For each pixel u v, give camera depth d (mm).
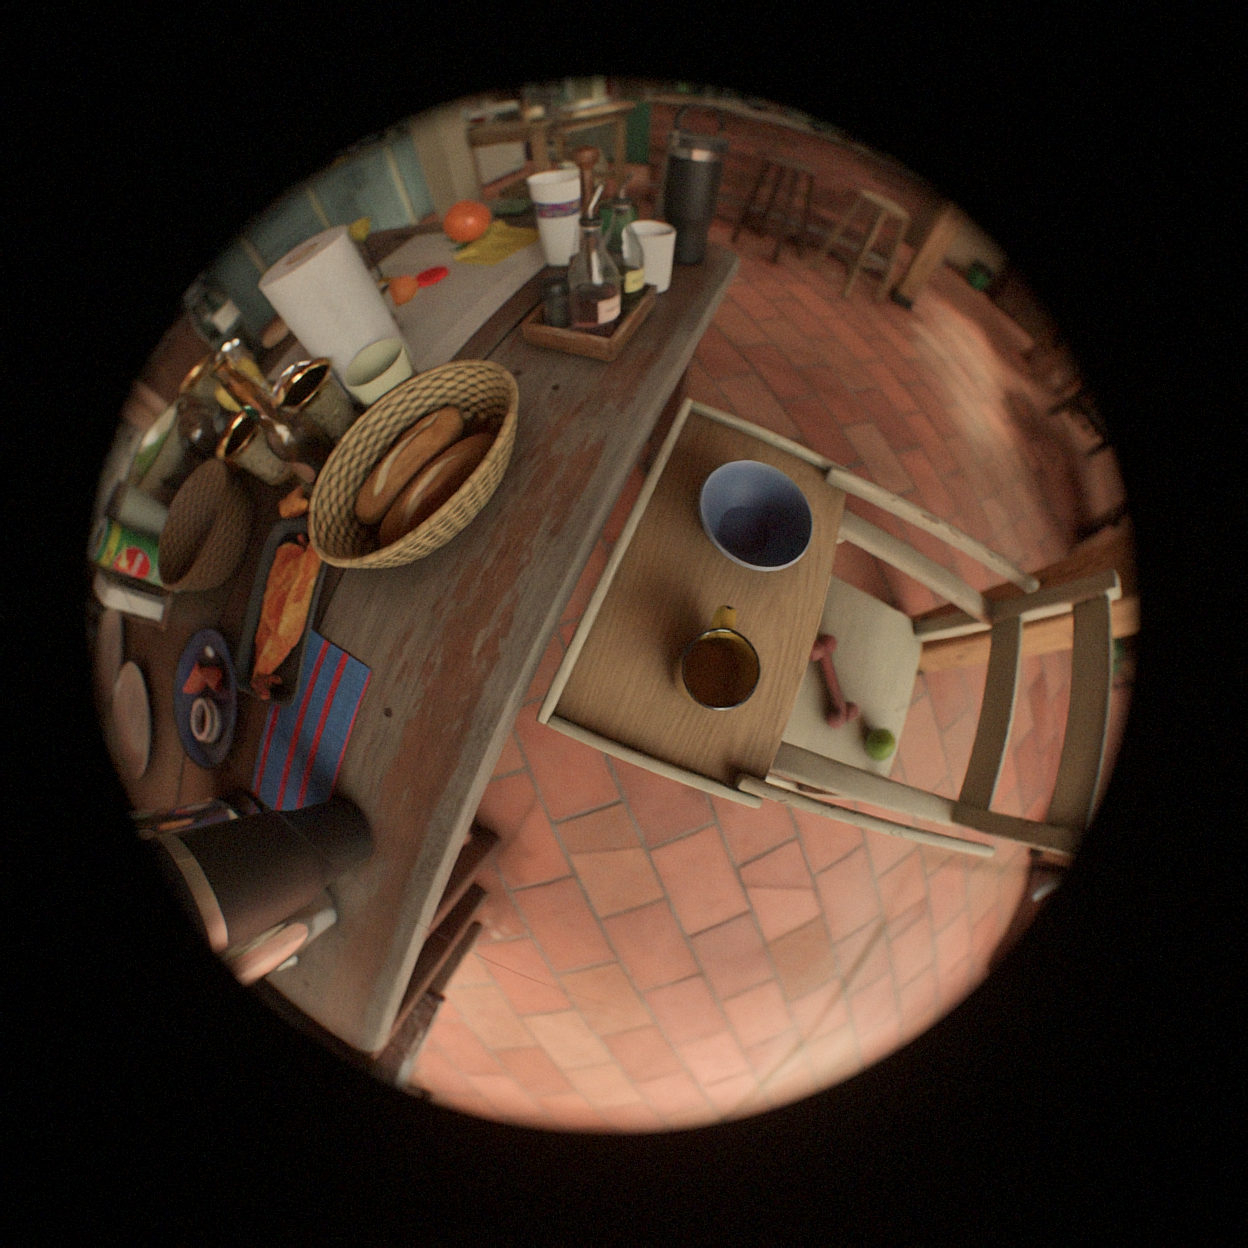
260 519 390
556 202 369
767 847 971
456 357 442
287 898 159
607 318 383
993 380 1516
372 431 352
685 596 381
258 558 376
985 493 1272
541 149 1013
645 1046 769
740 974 851
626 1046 771
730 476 375
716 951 882
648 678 362
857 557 1187
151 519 307
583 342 410
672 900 937
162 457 343
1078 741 190
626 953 889
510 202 1241
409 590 362
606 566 374
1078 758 182
